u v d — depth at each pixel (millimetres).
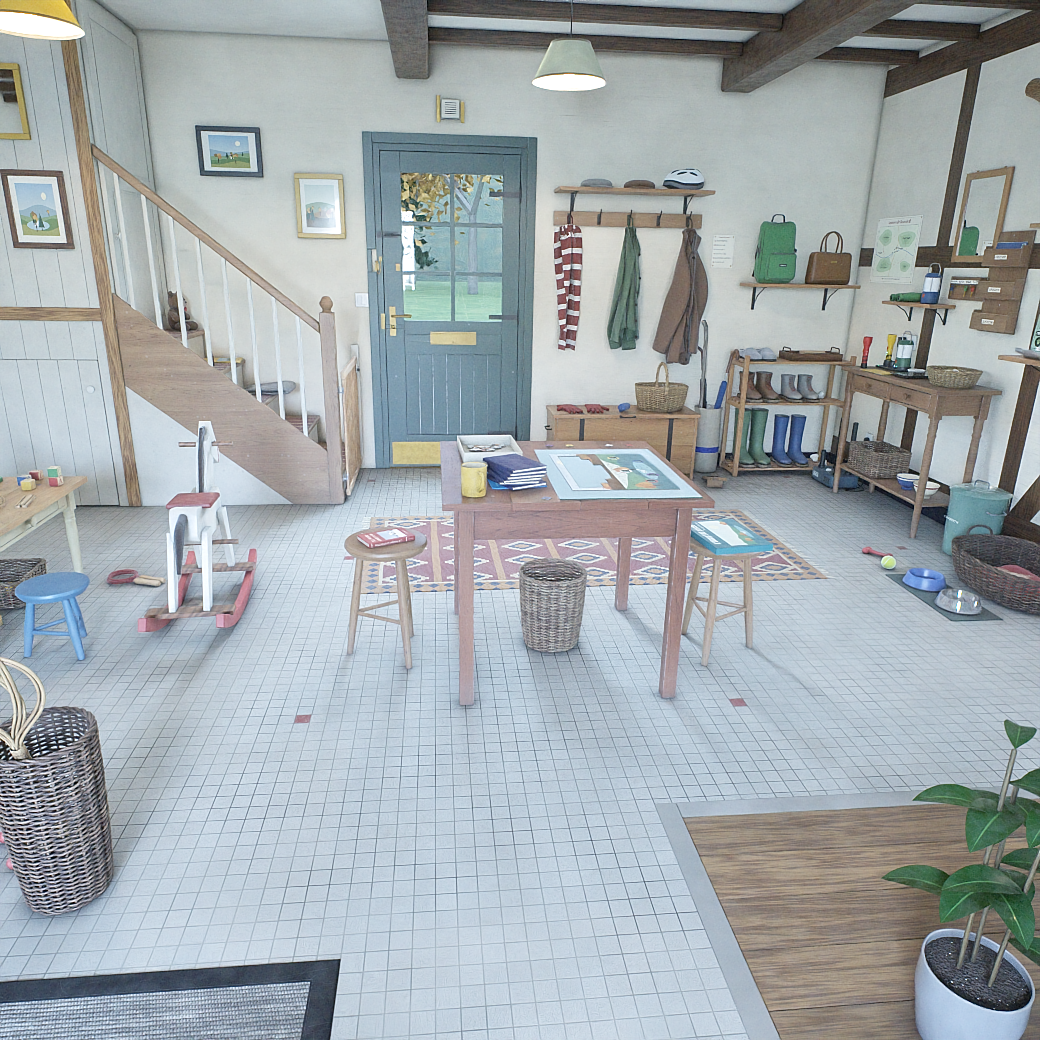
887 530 4450
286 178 4924
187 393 4455
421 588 3532
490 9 3952
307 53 4718
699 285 5309
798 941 1726
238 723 2493
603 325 5409
